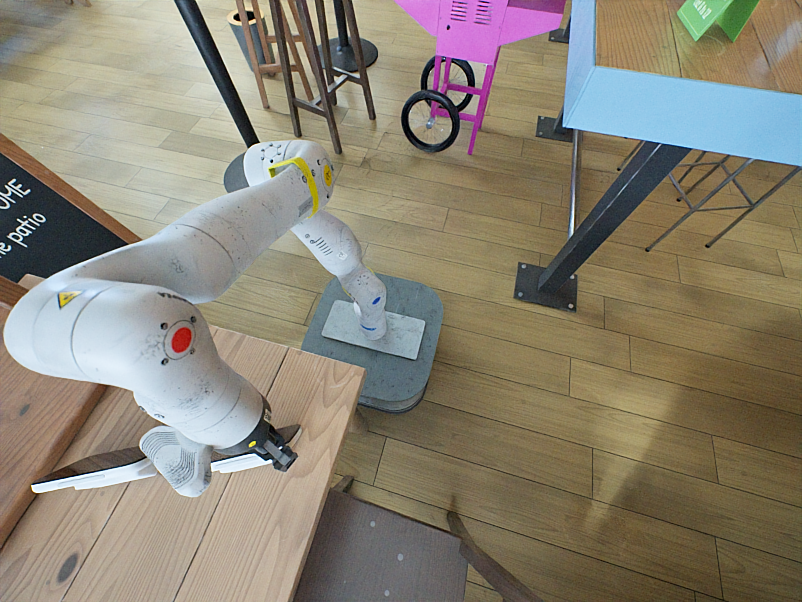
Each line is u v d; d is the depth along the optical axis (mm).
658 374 1329
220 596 441
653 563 1049
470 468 1175
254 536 471
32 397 535
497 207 1743
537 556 1058
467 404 1277
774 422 1243
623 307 1468
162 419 258
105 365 179
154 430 318
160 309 194
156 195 1793
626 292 1503
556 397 1288
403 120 1802
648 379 1319
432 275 1549
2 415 522
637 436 1222
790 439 1215
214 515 483
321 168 414
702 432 1227
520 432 1230
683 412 1260
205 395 260
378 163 1902
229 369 299
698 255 1596
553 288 1450
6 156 997
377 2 2821
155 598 440
